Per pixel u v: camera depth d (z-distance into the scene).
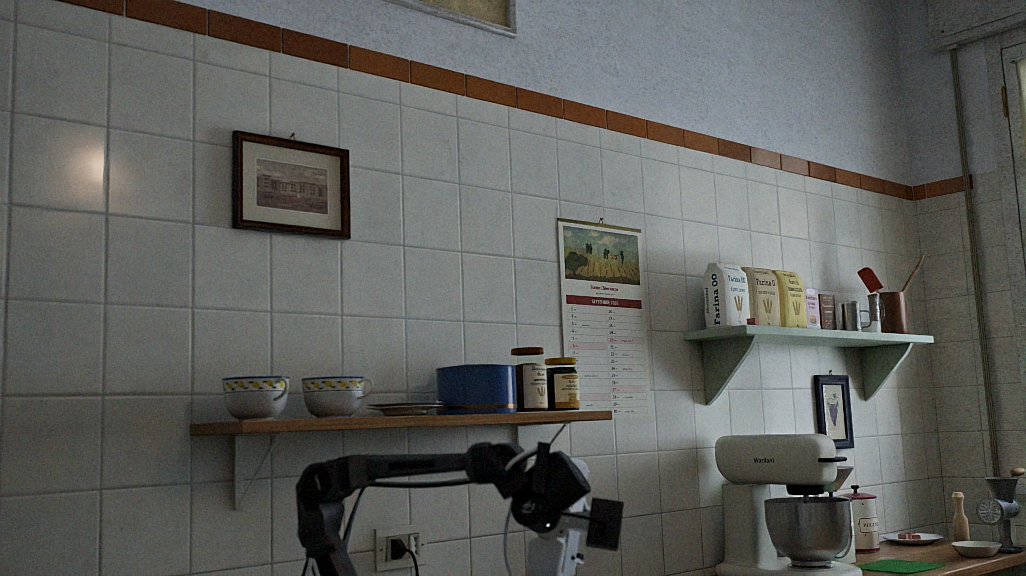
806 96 3.188
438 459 1.461
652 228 2.612
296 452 1.864
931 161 3.521
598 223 2.473
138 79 1.758
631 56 2.647
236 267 1.833
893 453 3.252
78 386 1.626
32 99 1.637
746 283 2.641
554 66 2.451
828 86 3.285
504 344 2.230
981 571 2.596
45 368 1.596
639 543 2.428
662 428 2.537
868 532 2.882
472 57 2.279
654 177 2.644
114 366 1.667
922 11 3.581
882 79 3.531
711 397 2.645
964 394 3.382
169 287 1.746
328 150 1.981
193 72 1.828
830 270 3.148
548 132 2.407
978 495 3.327
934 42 3.487
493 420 1.923
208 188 1.818
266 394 1.674
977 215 3.388
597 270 2.450
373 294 2.020
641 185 2.606
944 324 3.449
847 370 3.137
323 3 2.033
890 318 3.094
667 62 2.744
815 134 3.194
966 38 3.405
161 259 1.743
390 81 2.118
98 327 1.658
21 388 1.569
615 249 2.503
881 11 3.592
